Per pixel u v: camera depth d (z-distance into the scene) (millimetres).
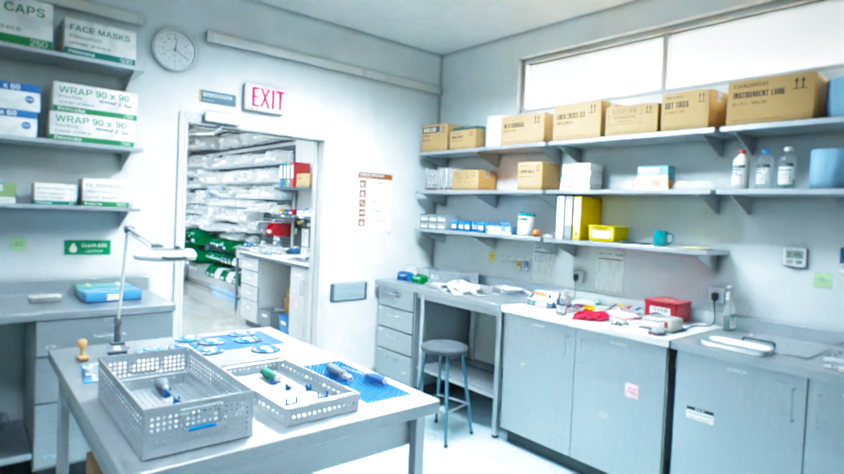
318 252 4513
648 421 2922
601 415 3134
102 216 3493
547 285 4260
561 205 3836
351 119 4630
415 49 5026
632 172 3738
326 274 4552
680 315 3282
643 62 3798
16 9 2927
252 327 6873
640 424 2956
